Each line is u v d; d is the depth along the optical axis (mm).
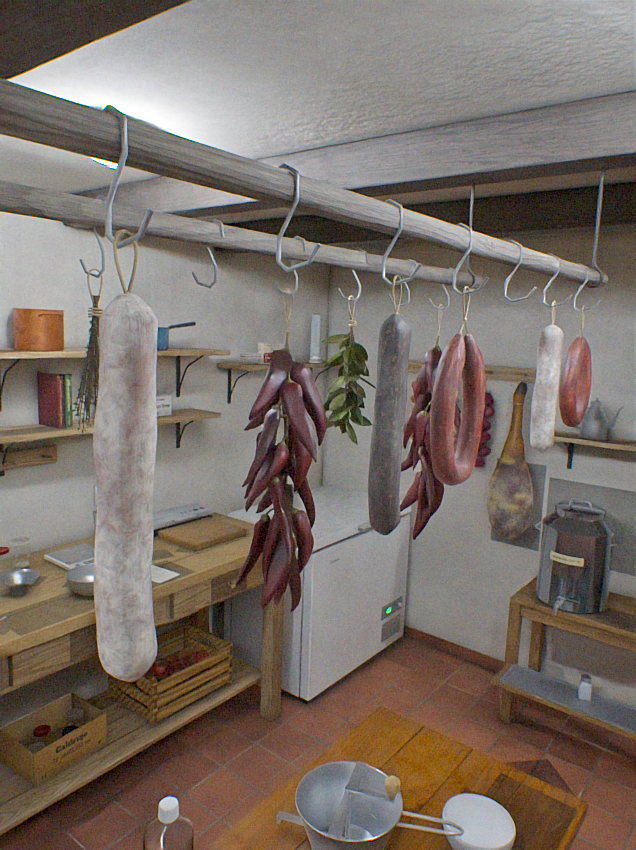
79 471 2699
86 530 2762
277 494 1094
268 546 1139
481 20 979
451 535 3541
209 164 505
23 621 1977
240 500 3502
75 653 2058
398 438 754
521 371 3107
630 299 2859
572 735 2920
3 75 954
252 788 2514
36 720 2428
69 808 2377
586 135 1287
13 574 2213
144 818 2343
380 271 1260
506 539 3341
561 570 2776
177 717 2624
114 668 482
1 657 1836
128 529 463
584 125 1288
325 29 1027
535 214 2146
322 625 3061
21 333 2271
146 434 461
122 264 2739
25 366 2459
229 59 1157
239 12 981
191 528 2813
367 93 1300
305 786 1306
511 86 1236
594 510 2796
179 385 3049
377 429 755
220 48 1112
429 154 1504
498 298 3239
